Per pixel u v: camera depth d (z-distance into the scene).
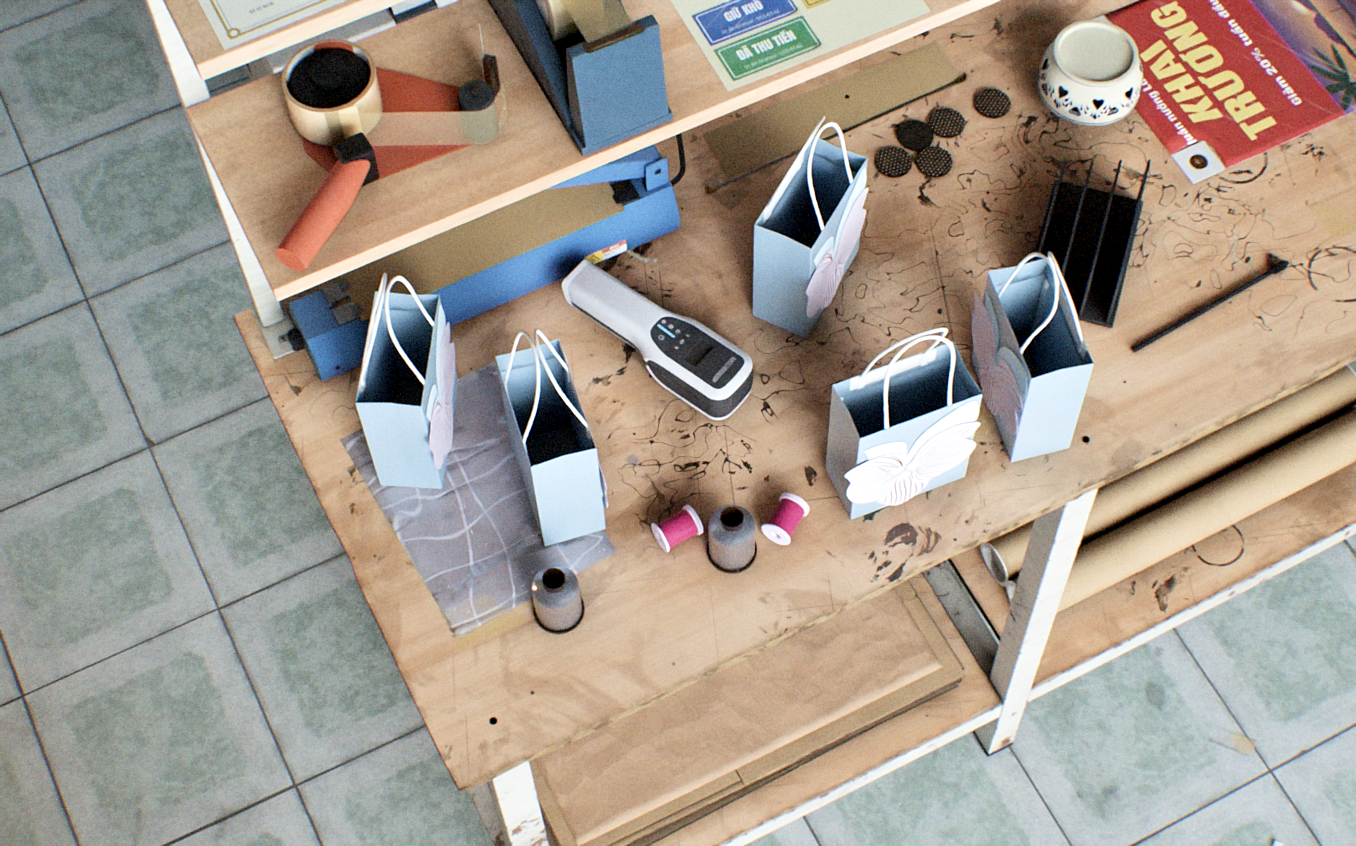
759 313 2.182
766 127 2.317
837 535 2.059
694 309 2.197
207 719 2.878
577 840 2.540
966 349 2.166
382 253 1.795
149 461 3.089
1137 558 2.697
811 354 2.166
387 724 2.870
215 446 3.100
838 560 2.045
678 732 2.609
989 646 2.709
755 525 2.066
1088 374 1.976
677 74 1.874
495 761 1.945
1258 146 2.292
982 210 2.255
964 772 2.819
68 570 2.999
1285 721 2.845
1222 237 2.232
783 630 2.008
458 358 2.172
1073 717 2.856
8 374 3.171
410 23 1.911
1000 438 2.111
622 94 1.790
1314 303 2.187
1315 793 2.791
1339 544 2.982
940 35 2.381
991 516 2.066
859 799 2.802
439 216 1.799
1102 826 2.775
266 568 2.995
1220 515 2.725
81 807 2.815
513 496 2.088
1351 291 2.193
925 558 2.044
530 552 2.056
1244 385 2.137
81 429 3.119
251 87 1.876
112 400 3.144
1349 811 2.777
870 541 2.055
